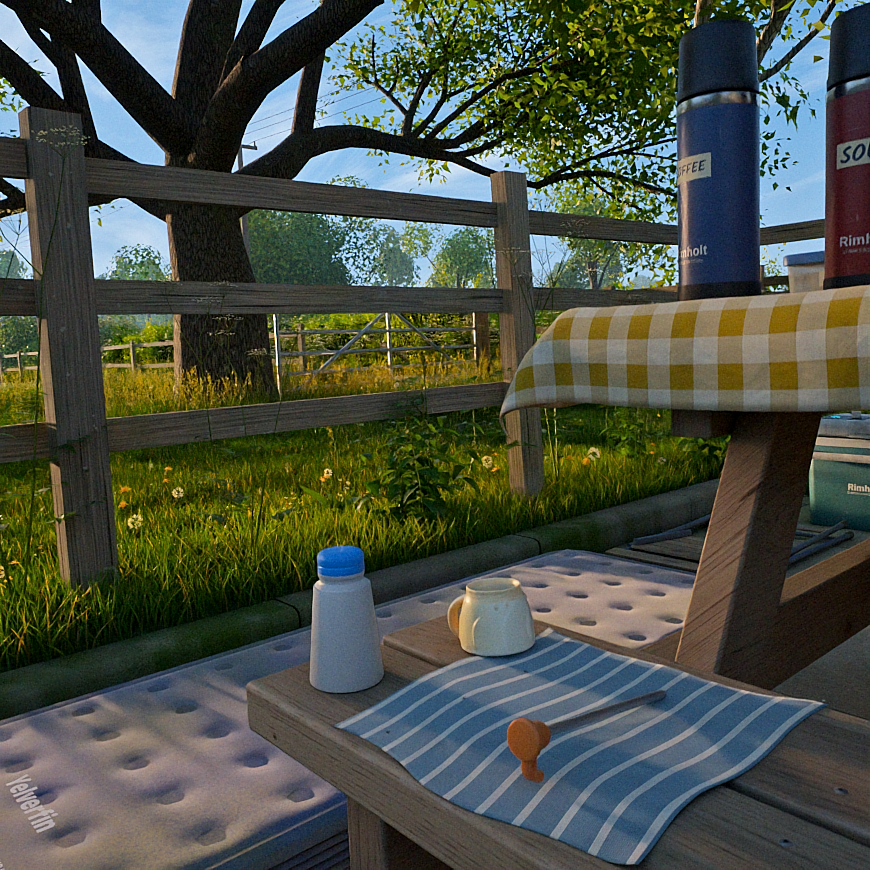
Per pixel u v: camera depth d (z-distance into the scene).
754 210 0.826
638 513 2.866
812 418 0.836
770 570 0.791
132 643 1.751
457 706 0.599
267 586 2.071
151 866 0.972
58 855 1.002
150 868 0.968
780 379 0.695
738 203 0.816
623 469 3.492
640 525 2.868
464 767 0.512
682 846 0.424
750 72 0.811
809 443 0.835
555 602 1.887
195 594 1.937
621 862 0.409
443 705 0.602
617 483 3.290
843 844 0.420
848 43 0.791
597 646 0.706
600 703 0.594
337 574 0.633
